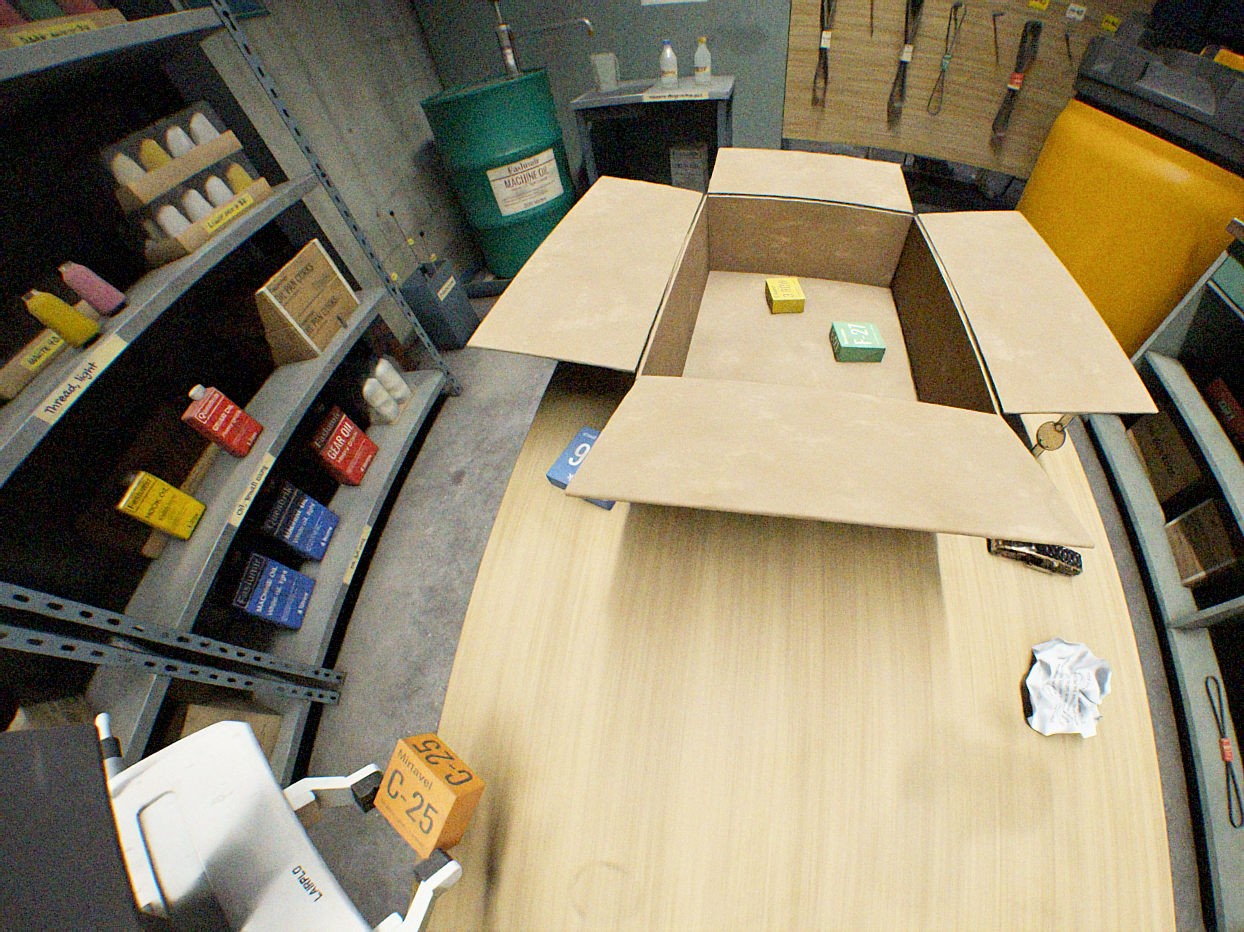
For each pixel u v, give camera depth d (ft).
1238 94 1.660
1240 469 2.624
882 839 0.754
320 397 4.110
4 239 1.045
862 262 1.550
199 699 2.041
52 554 1.541
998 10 3.259
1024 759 0.806
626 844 0.764
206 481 2.326
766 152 1.474
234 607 2.387
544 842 0.760
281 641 2.991
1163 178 2.483
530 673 0.941
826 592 1.028
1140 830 0.683
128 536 1.770
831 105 4.899
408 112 4.184
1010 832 0.731
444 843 0.503
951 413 0.801
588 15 3.907
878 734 0.864
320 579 3.303
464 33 3.923
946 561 1.056
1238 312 2.270
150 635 1.566
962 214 1.251
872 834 0.760
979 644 0.947
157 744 1.641
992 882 0.682
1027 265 1.032
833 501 0.569
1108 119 2.621
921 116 4.792
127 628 1.435
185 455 2.172
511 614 1.011
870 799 0.797
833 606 1.010
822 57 4.282
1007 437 0.742
